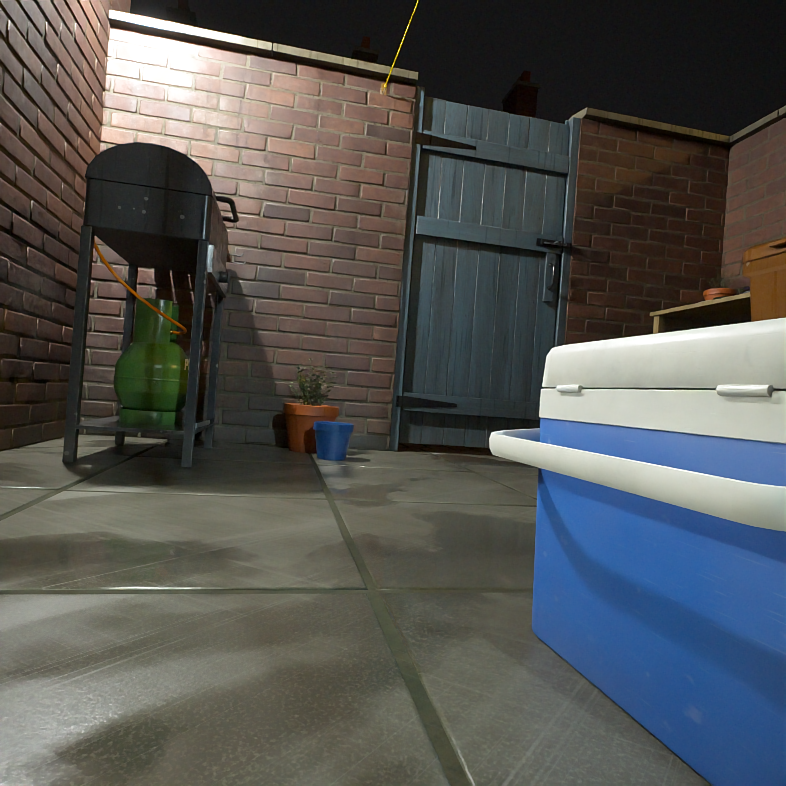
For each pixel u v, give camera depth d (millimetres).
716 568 390
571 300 2783
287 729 417
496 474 2033
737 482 311
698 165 2932
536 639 610
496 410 2712
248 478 1534
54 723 403
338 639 576
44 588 652
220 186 2422
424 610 670
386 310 2584
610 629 495
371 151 2562
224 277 1883
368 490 1482
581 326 2797
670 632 428
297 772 371
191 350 1629
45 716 411
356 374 2555
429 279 2653
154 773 360
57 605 608
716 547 391
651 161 2874
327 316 2526
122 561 765
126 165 1588
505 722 446
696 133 2887
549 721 452
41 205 1825
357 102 2546
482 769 387
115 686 457
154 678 474
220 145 2424
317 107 2510
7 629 543
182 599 651
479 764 392
